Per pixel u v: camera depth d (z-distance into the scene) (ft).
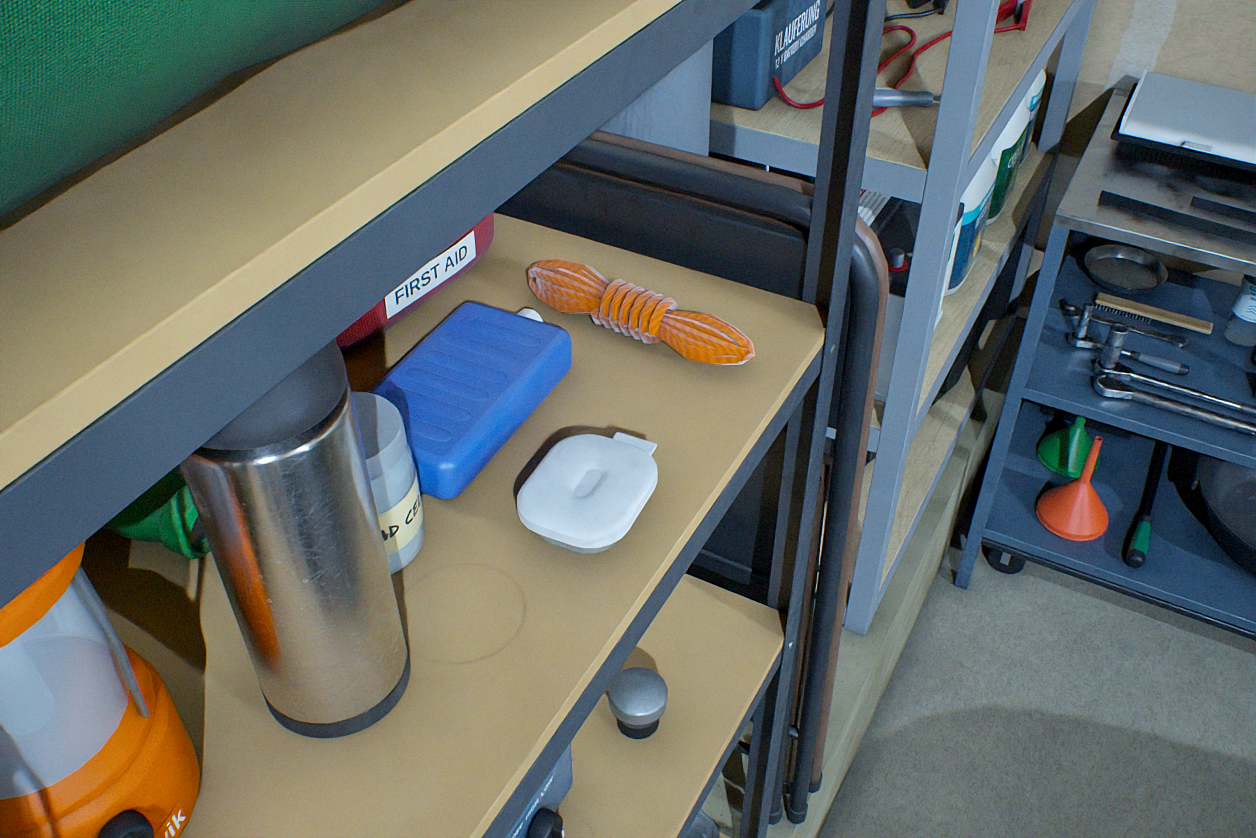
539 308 2.800
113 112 0.935
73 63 0.841
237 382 0.939
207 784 1.782
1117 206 5.349
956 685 6.460
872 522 5.047
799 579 3.363
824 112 2.497
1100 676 6.500
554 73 1.240
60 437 0.793
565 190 3.038
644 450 2.266
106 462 0.836
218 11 0.958
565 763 2.936
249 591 1.609
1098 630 6.761
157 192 1.001
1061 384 5.974
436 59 1.225
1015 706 6.346
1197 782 5.956
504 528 2.221
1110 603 6.923
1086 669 6.540
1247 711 6.301
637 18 1.372
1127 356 6.125
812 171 4.155
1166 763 6.049
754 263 2.881
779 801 4.586
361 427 2.000
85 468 0.820
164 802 1.638
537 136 1.248
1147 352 6.194
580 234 3.119
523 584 2.110
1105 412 5.799
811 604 3.795
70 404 0.792
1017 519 6.710
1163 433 5.698
